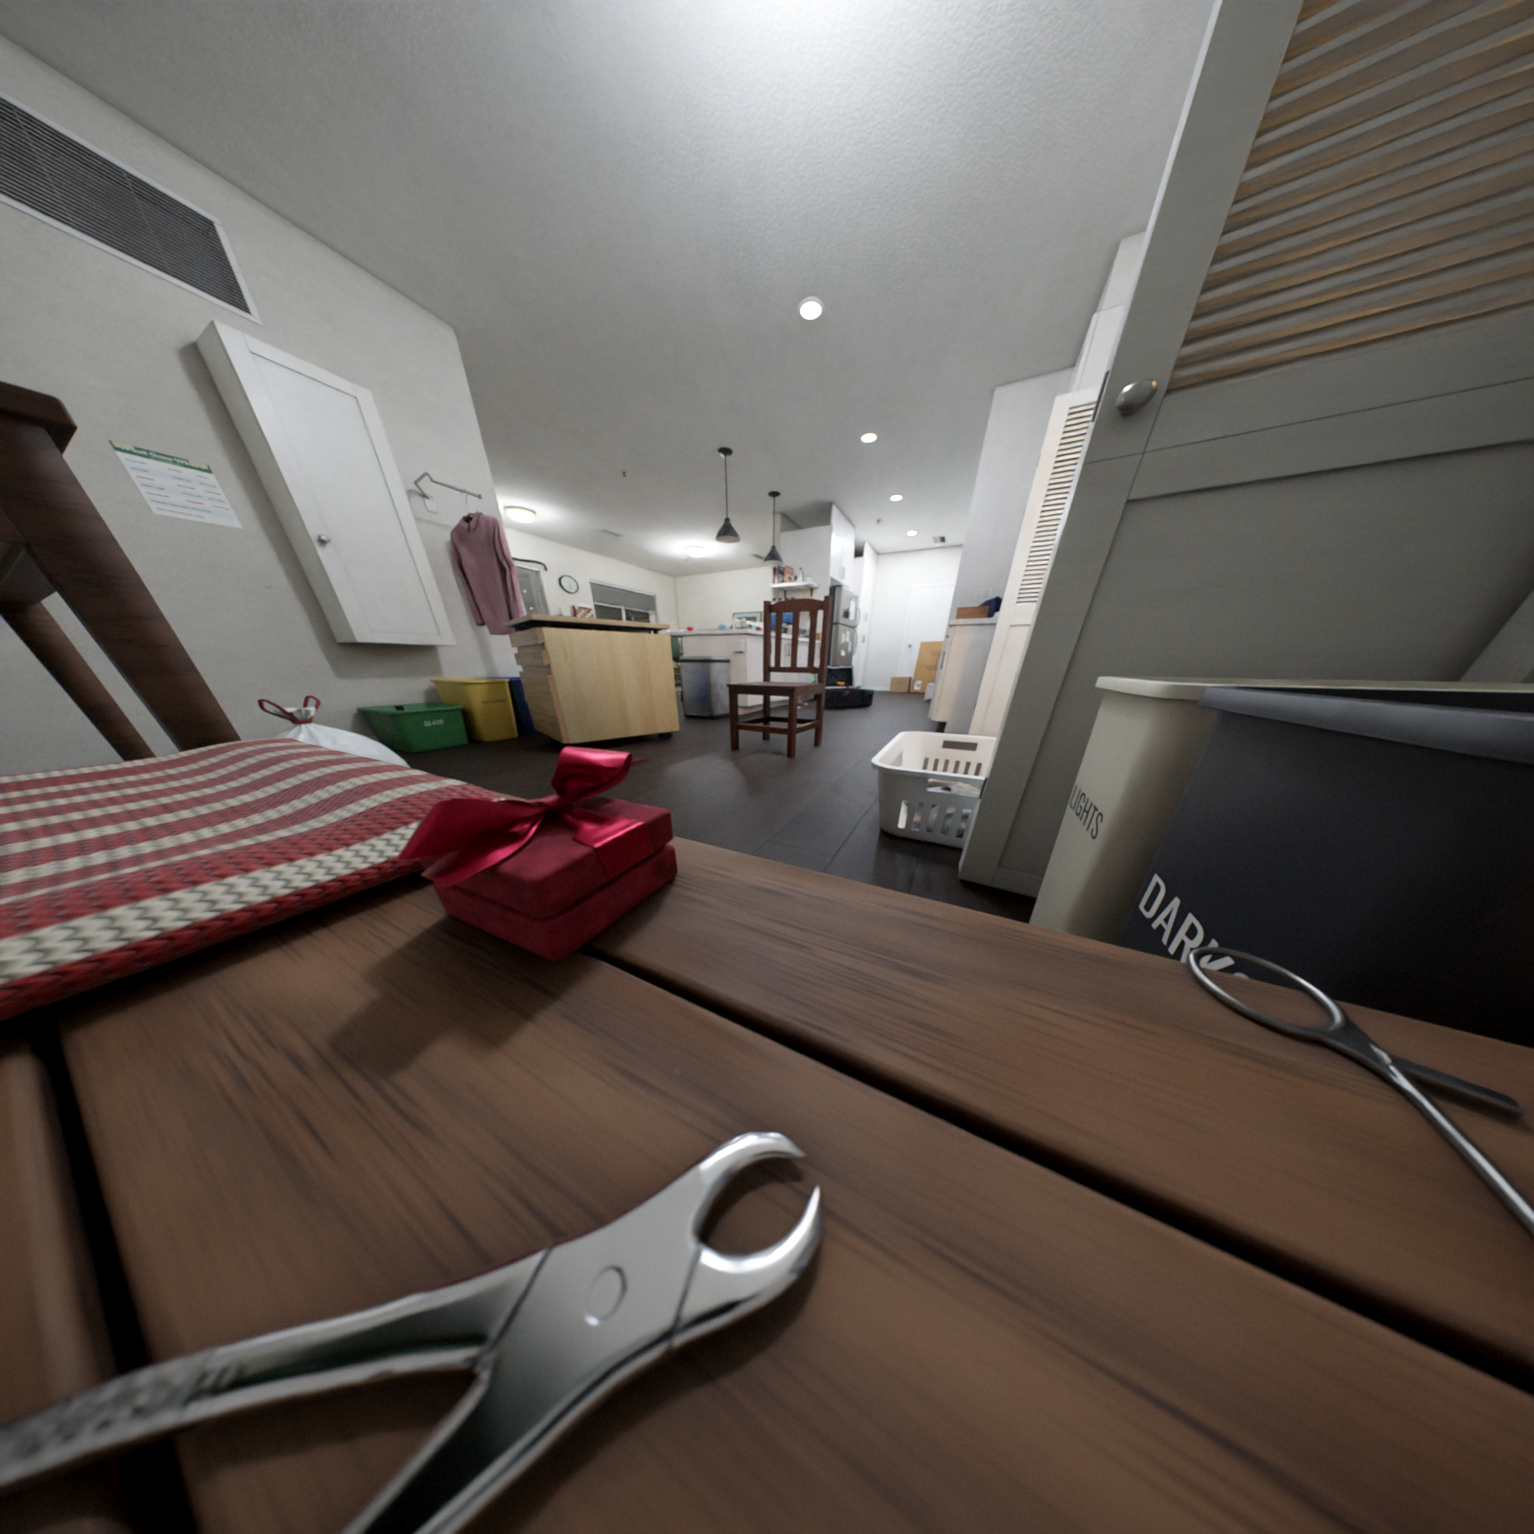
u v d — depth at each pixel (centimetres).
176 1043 9.2
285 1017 9.8
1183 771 30.6
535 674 185.6
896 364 215.3
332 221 147.2
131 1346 5.7
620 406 252.4
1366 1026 9.8
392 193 138.2
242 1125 7.6
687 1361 5.0
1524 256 32.3
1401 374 36.6
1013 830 71.2
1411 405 36.9
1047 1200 6.6
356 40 104.2
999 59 106.6
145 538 136.0
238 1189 6.6
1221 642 49.4
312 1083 8.3
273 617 164.2
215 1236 6.1
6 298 110.5
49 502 29.4
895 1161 7.1
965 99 114.2
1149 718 32.5
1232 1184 6.8
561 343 202.8
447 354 194.2
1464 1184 6.8
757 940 12.7
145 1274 5.7
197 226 132.1
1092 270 163.3
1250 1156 7.2
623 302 179.4
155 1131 7.4
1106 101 114.4
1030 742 63.7
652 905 14.5
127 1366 5.4
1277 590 45.6
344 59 107.5
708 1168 6.6
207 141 124.7
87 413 123.3
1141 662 53.9
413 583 186.0
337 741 95.0
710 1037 9.4
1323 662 46.0
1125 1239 6.1
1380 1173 7.0
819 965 11.7
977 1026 9.7
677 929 13.2
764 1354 5.1
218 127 121.4
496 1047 9.1
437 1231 6.2
